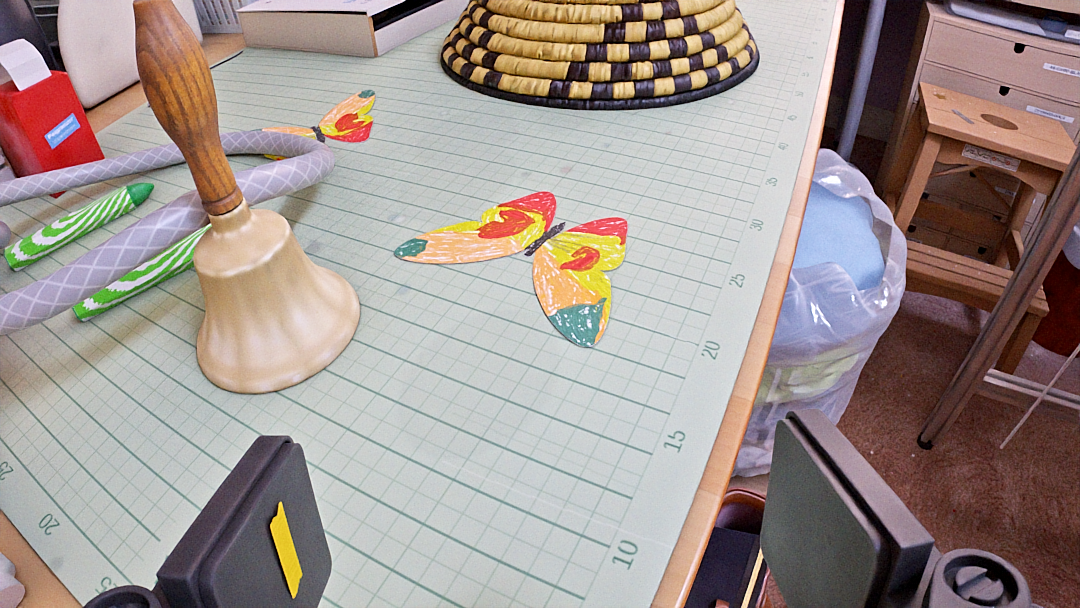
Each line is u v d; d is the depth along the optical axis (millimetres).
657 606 176
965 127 955
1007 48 1010
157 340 269
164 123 186
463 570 186
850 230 609
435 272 297
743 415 229
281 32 574
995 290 987
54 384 248
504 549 191
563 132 399
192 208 223
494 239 313
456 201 343
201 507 202
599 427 225
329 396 241
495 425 228
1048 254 696
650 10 405
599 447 219
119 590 61
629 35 407
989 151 954
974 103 1042
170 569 63
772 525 101
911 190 1063
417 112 436
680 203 332
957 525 903
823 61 500
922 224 1366
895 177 1238
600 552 188
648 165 364
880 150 1878
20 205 393
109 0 512
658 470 210
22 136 360
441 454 219
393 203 345
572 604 176
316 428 229
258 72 541
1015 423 1044
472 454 219
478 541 193
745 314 266
